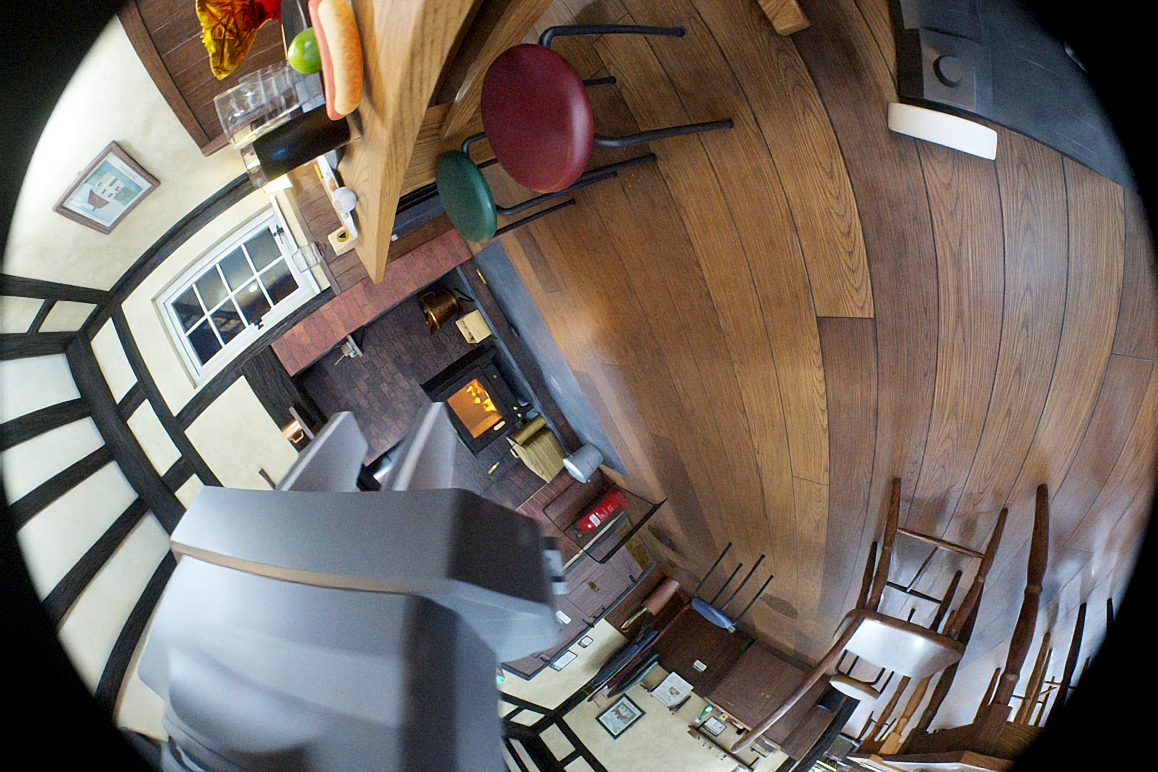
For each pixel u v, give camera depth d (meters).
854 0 0.245
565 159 0.501
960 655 0.295
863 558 1.055
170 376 1.165
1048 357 0.276
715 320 1.072
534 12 0.485
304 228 1.611
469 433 2.459
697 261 0.985
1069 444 0.241
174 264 1.106
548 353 2.265
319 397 2.362
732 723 2.186
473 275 2.320
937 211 0.398
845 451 0.917
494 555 0.060
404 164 0.329
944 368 0.535
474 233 0.918
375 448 2.657
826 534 1.185
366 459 2.615
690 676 3.019
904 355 0.618
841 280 0.669
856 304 0.668
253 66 0.609
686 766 1.986
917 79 0.205
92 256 0.463
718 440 1.439
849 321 0.707
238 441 1.480
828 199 0.582
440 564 0.052
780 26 0.362
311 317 1.714
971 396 0.491
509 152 0.582
